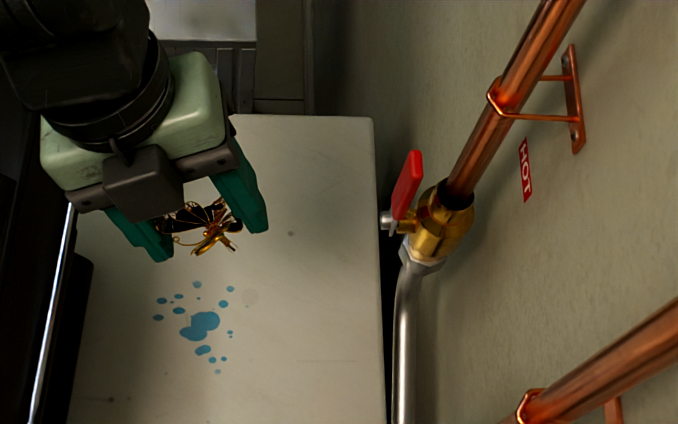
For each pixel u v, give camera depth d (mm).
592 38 474
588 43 479
